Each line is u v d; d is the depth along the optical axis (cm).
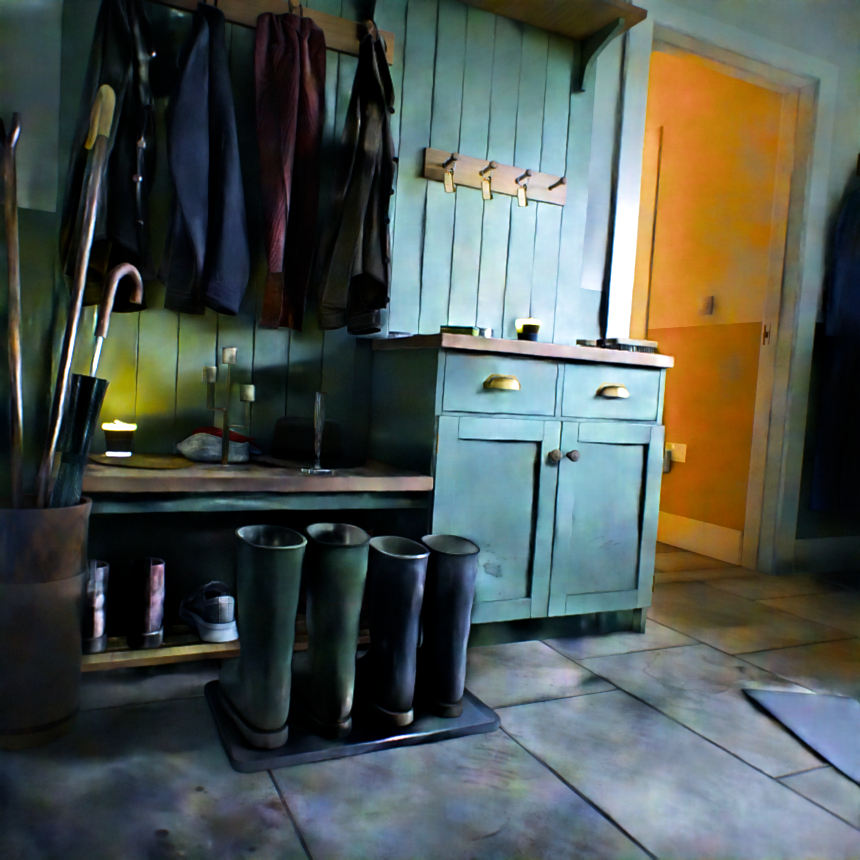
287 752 132.8
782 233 301.5
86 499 139.2
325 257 203.7
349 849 107.0
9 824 107.9
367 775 127.7
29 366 180.8
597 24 229.8
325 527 150.8
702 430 340.9
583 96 243.4
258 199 200.3
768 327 307.7
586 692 169.8
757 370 314.3
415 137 218.8
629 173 253.3
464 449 183.4
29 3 174.8
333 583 137.0
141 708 147.6
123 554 193.6
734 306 326.5
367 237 196.6
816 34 289.9
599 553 204.7
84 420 138.3
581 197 246.2
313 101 192.6
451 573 148.6
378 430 213.5
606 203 252.3
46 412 183.2
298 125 193.6
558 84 238.8
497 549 190.0
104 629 161.2
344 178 192.6
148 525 195.8
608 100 249.3
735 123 329.2
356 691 155.8
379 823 113.9
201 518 201.6
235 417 202.3
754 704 168.8
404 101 216.4
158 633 164.0
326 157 207.6
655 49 272.6
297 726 143.0
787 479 300.3
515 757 137.3
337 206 193.9
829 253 303.2
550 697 165.6
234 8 192.1
